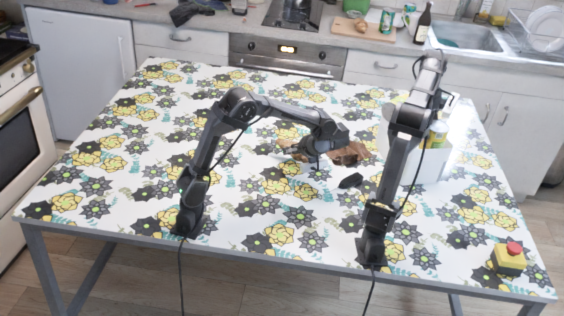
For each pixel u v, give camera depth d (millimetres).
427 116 1100
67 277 2059
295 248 1287
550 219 2674
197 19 2272
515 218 1473
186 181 1244
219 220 1349
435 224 1417
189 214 1255
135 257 2184
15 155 2175
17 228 2007
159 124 1727
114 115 1749
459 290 1266
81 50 2443
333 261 1261
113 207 1354
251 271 2177
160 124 1728
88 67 2498
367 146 1731
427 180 1567
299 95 2005
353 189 1519
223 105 1186
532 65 2185
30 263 2103
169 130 1701
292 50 2315
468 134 1866
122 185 1435
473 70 2256
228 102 1168
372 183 1553
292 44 2298
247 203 1419
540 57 2278
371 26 2367
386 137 1633
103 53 2437
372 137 1785
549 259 2413
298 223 1368
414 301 2121
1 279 2021
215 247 1268
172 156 1576
